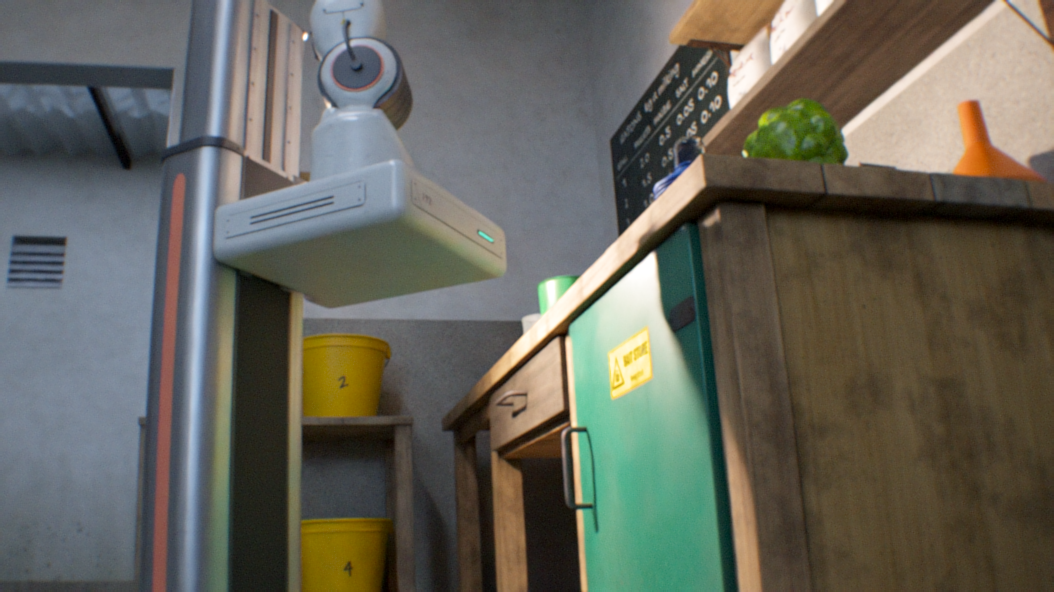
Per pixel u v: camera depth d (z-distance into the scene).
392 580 2.635
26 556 4.250
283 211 1.115
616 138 3.029
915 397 1.002
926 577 0.939
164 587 1.051
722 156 0.983
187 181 1.203
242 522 1.125
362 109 1.189
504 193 3.152
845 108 1.671
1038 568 0.975
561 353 1.570
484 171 3.159
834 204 1.034
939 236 1.078
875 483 0.958
